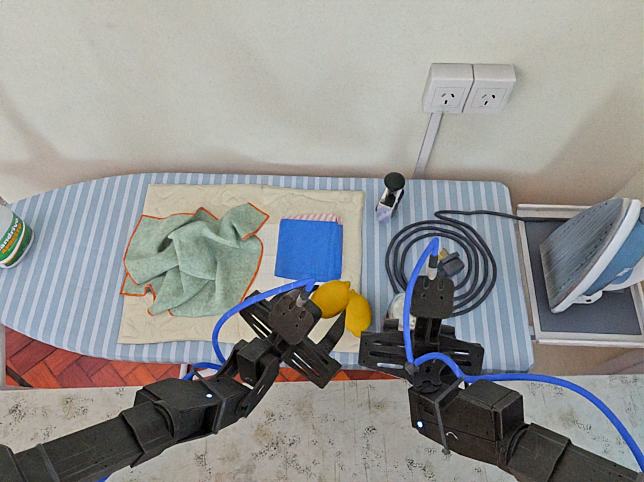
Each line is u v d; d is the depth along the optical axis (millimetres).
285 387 772
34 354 1717
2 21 717
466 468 724
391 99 827
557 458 418
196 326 845
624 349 1008
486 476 720
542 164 972
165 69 785
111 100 853
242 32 717
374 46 731
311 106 848
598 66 752
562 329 855
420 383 528
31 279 884
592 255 715
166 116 884
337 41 725
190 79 803
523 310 859
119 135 937
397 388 771
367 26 700
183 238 840
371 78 787
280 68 775
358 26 701
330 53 745
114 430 462
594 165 970
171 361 831
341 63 762
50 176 1071
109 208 944
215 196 952
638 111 834
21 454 399
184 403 521
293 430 746
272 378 610
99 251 906
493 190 960
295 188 962
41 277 885
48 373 1690
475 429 463
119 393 769
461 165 983
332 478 719
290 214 936
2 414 757
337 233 911
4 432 746
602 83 782
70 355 1715
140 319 851
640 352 932
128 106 865
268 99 837
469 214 933
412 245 911
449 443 496
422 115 859
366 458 730
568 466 415
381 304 864
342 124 886
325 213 937
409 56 745
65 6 690
